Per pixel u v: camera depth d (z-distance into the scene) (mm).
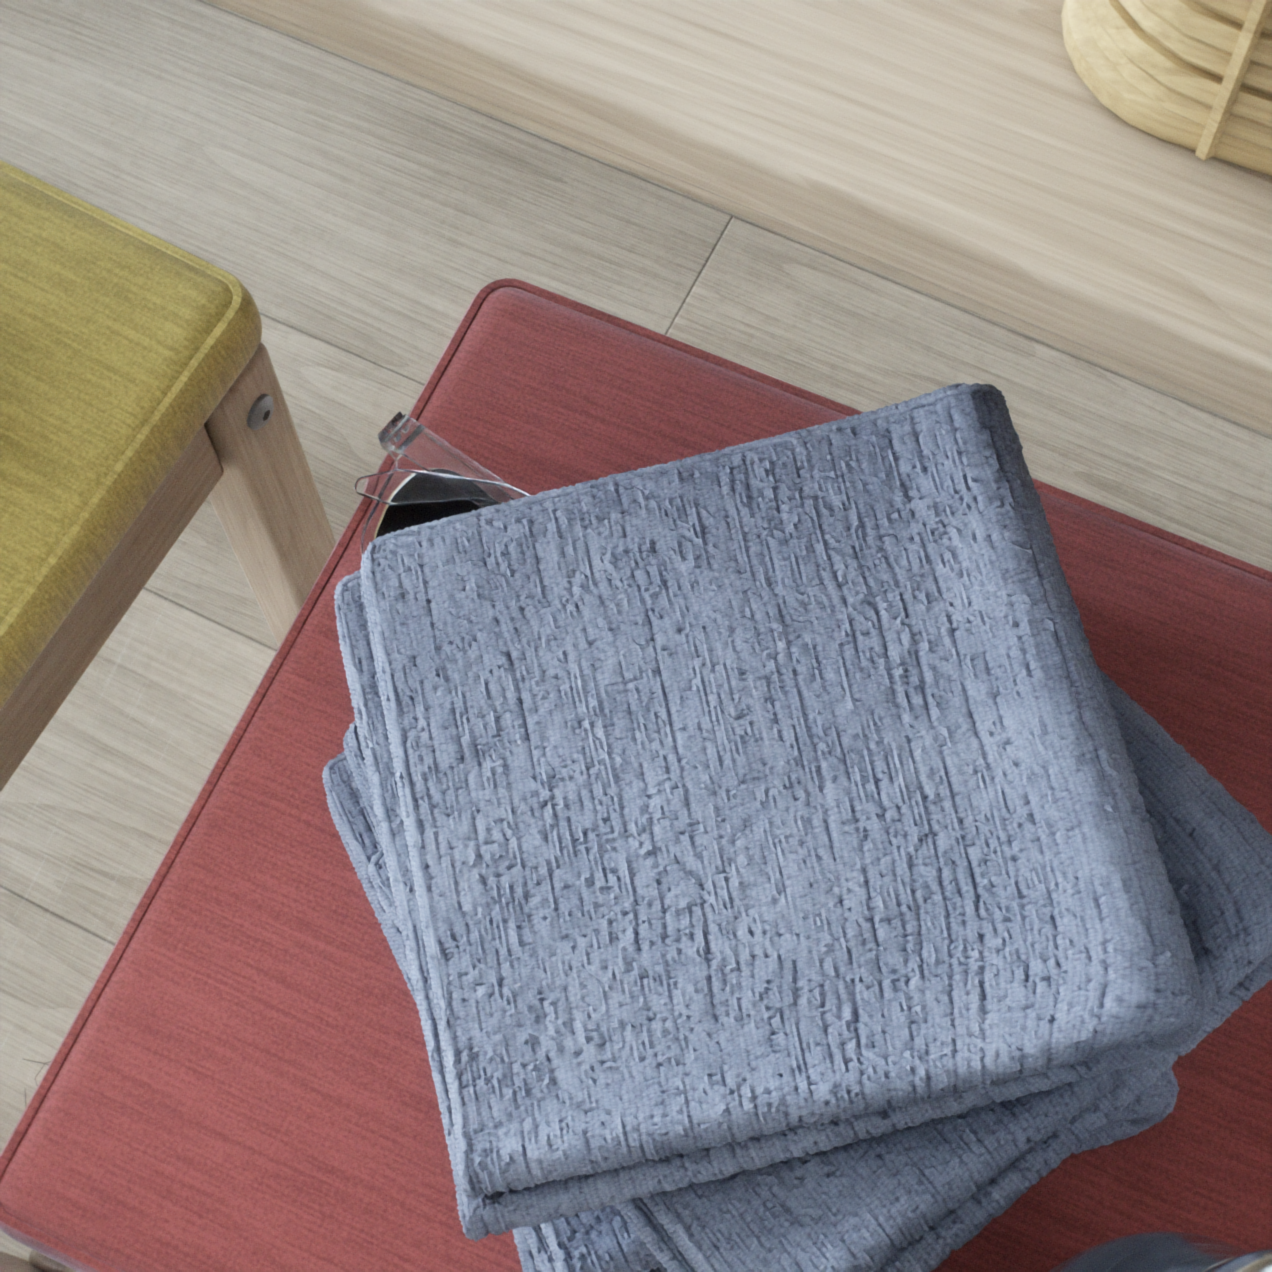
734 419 743
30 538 729
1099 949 544
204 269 770
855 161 447
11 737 783
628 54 458
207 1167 651
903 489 599
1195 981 545
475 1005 573
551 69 457
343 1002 669
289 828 690
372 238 1318
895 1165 564
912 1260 562
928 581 590
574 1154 552
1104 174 446
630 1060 562
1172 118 438
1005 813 565
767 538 601
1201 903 577
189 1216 645
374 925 678
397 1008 668
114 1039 666
